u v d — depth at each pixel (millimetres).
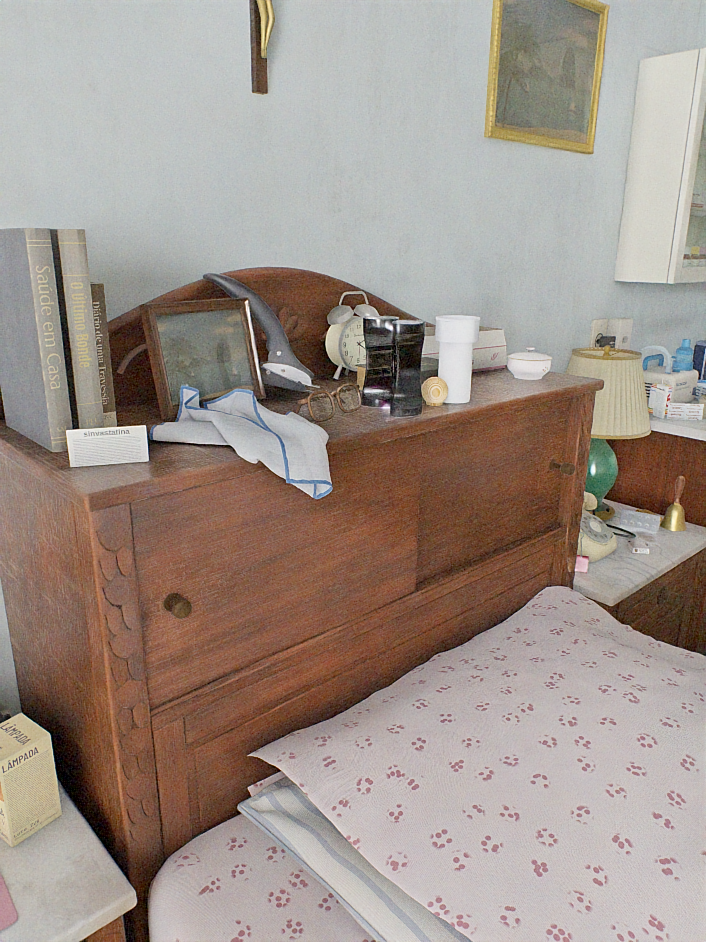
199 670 827
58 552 773
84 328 795
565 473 1256
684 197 1756
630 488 1923
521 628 1169
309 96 1159
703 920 673
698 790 804
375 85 1244
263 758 874
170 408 950
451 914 668
